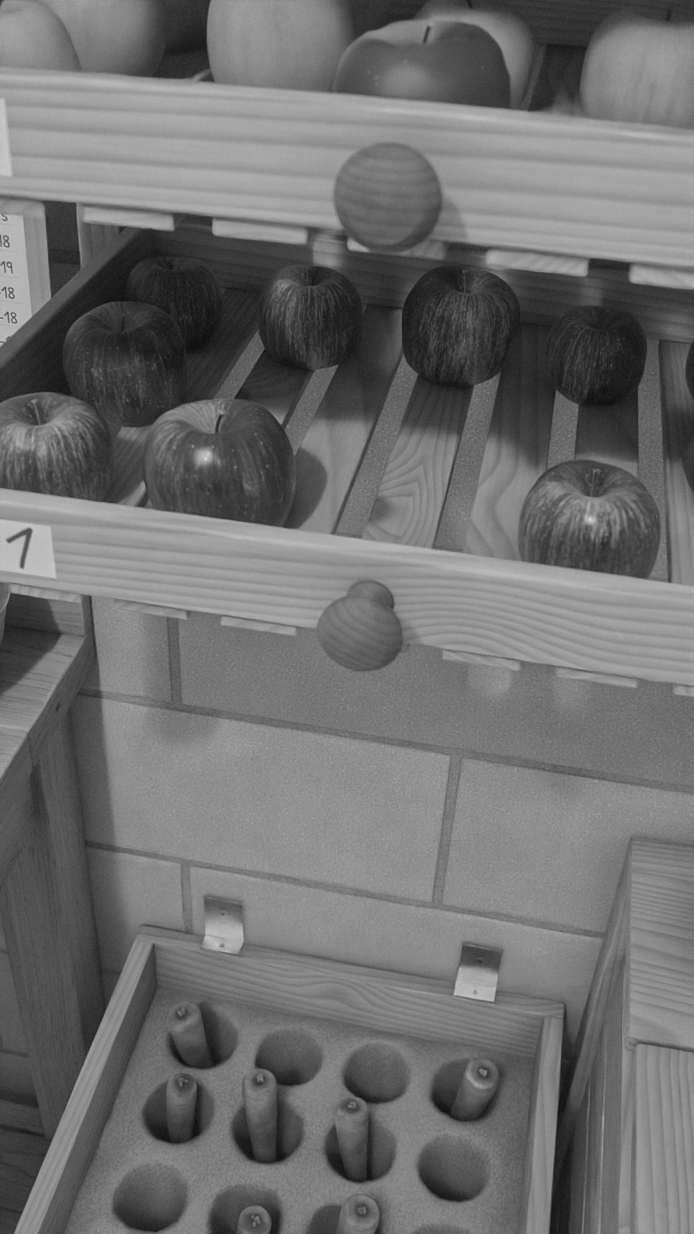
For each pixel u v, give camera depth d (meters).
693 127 0.510
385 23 0.620
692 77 0.495
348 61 0.435
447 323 0.681
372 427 0.665
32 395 0.568
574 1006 1.211
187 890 1.225
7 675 0.978
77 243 0.839
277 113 0.391
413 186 0.366
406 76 0.420
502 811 1.074
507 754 1.035
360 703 1.033
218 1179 1.117
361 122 0.388
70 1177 1.067
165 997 1.278
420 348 0.696
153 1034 1.241
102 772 1.143
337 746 1.067
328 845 1.142
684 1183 0.800
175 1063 1.216
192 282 0.711
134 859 1.208
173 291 0.707
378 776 1.078
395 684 1.014
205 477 0.527
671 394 0.715
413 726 1.037
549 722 1.006
